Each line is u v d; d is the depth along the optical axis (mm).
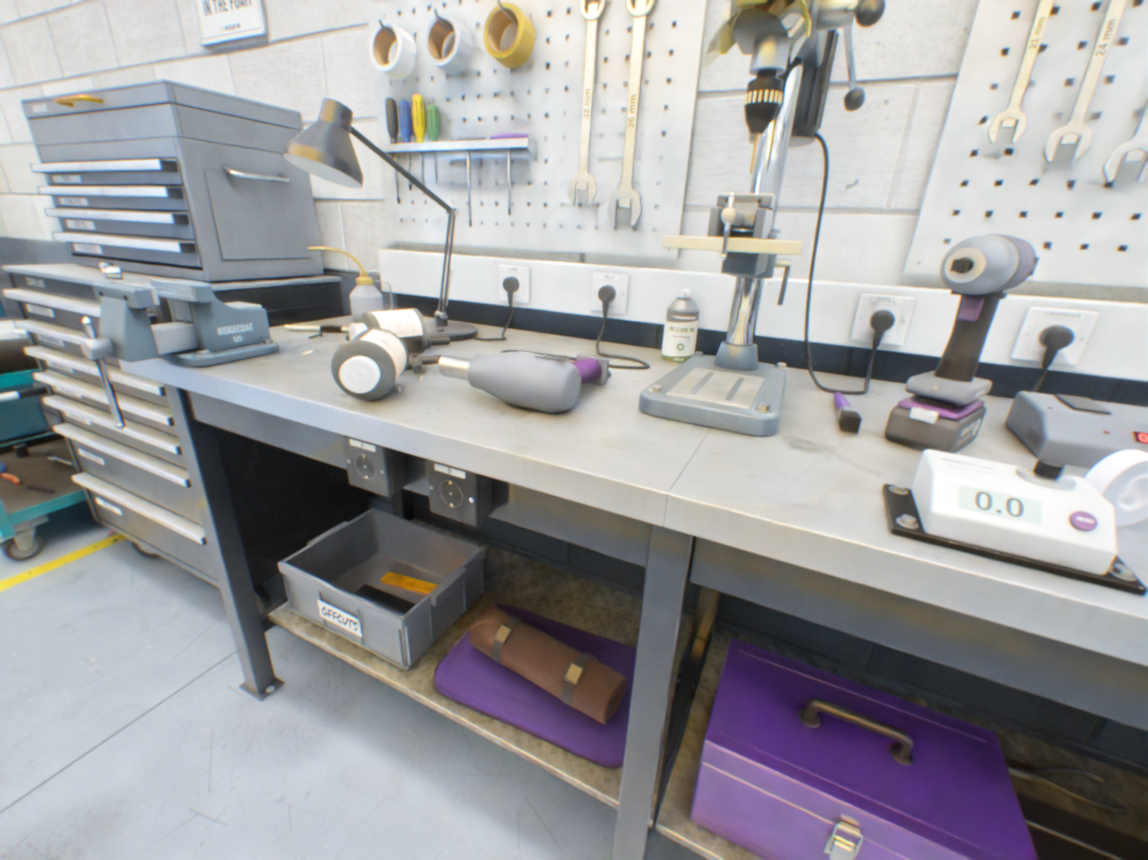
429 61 1171
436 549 1369
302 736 1179
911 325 878
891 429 649
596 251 1135
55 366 1429
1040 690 457
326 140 872
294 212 1339
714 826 819
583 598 1347
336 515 1624
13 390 2510
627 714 991
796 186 942
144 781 1072
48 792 1044
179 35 1534
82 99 1131
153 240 1230
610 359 1032
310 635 1188
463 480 651
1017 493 422
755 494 510
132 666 1342
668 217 1043
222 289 1179
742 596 565
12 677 1296
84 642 1410
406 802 1054
